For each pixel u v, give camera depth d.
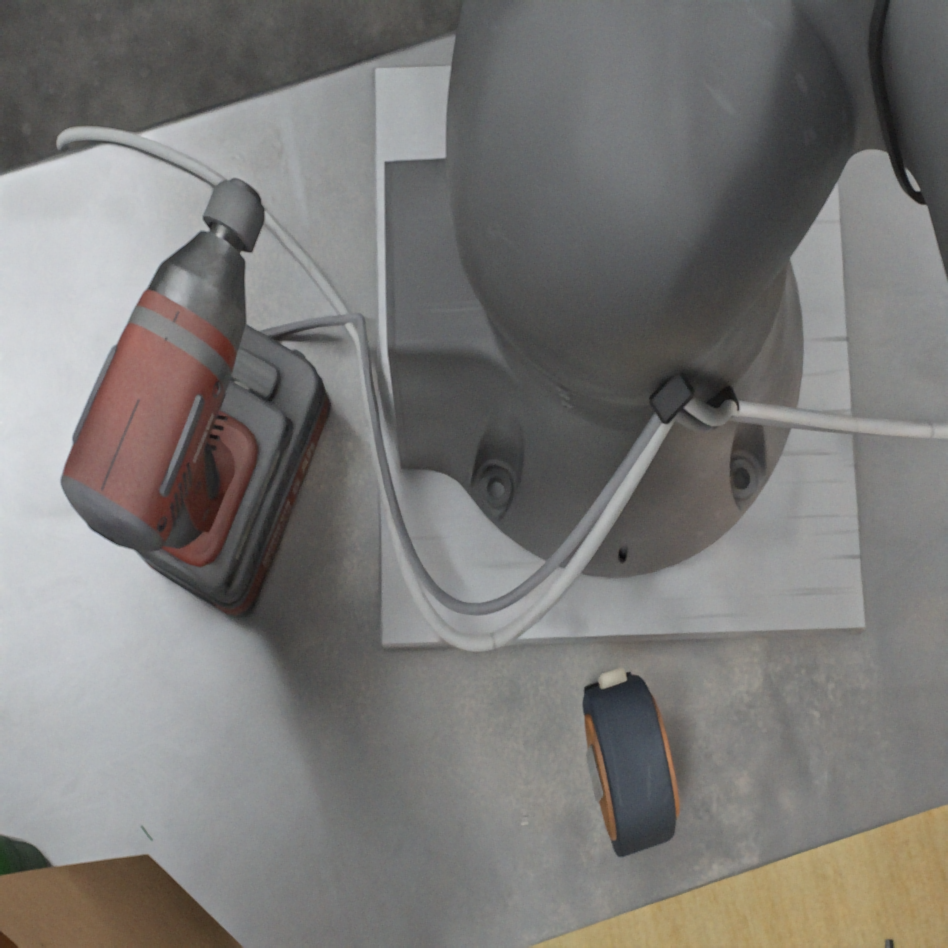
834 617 1.032
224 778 1.031
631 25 0.627
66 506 1.061
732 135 0.633
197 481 0.903
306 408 1.011
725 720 1.036
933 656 1.042
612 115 0.632
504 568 1.038
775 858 1.021
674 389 0.734
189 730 1.036
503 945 1.013
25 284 1.086
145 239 1.091
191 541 0.949
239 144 1.102
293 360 1.016
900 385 1.072
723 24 0.626
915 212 1.092
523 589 0.831
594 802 1.027
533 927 1.015
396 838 1.024
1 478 1.064
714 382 0.848
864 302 1.081
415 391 0.960
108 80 2.088
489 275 0.697
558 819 1.026
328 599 1.050
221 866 1.022
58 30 2.099
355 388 1.073
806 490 1.046
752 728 1.035
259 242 1.091
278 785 1.030
